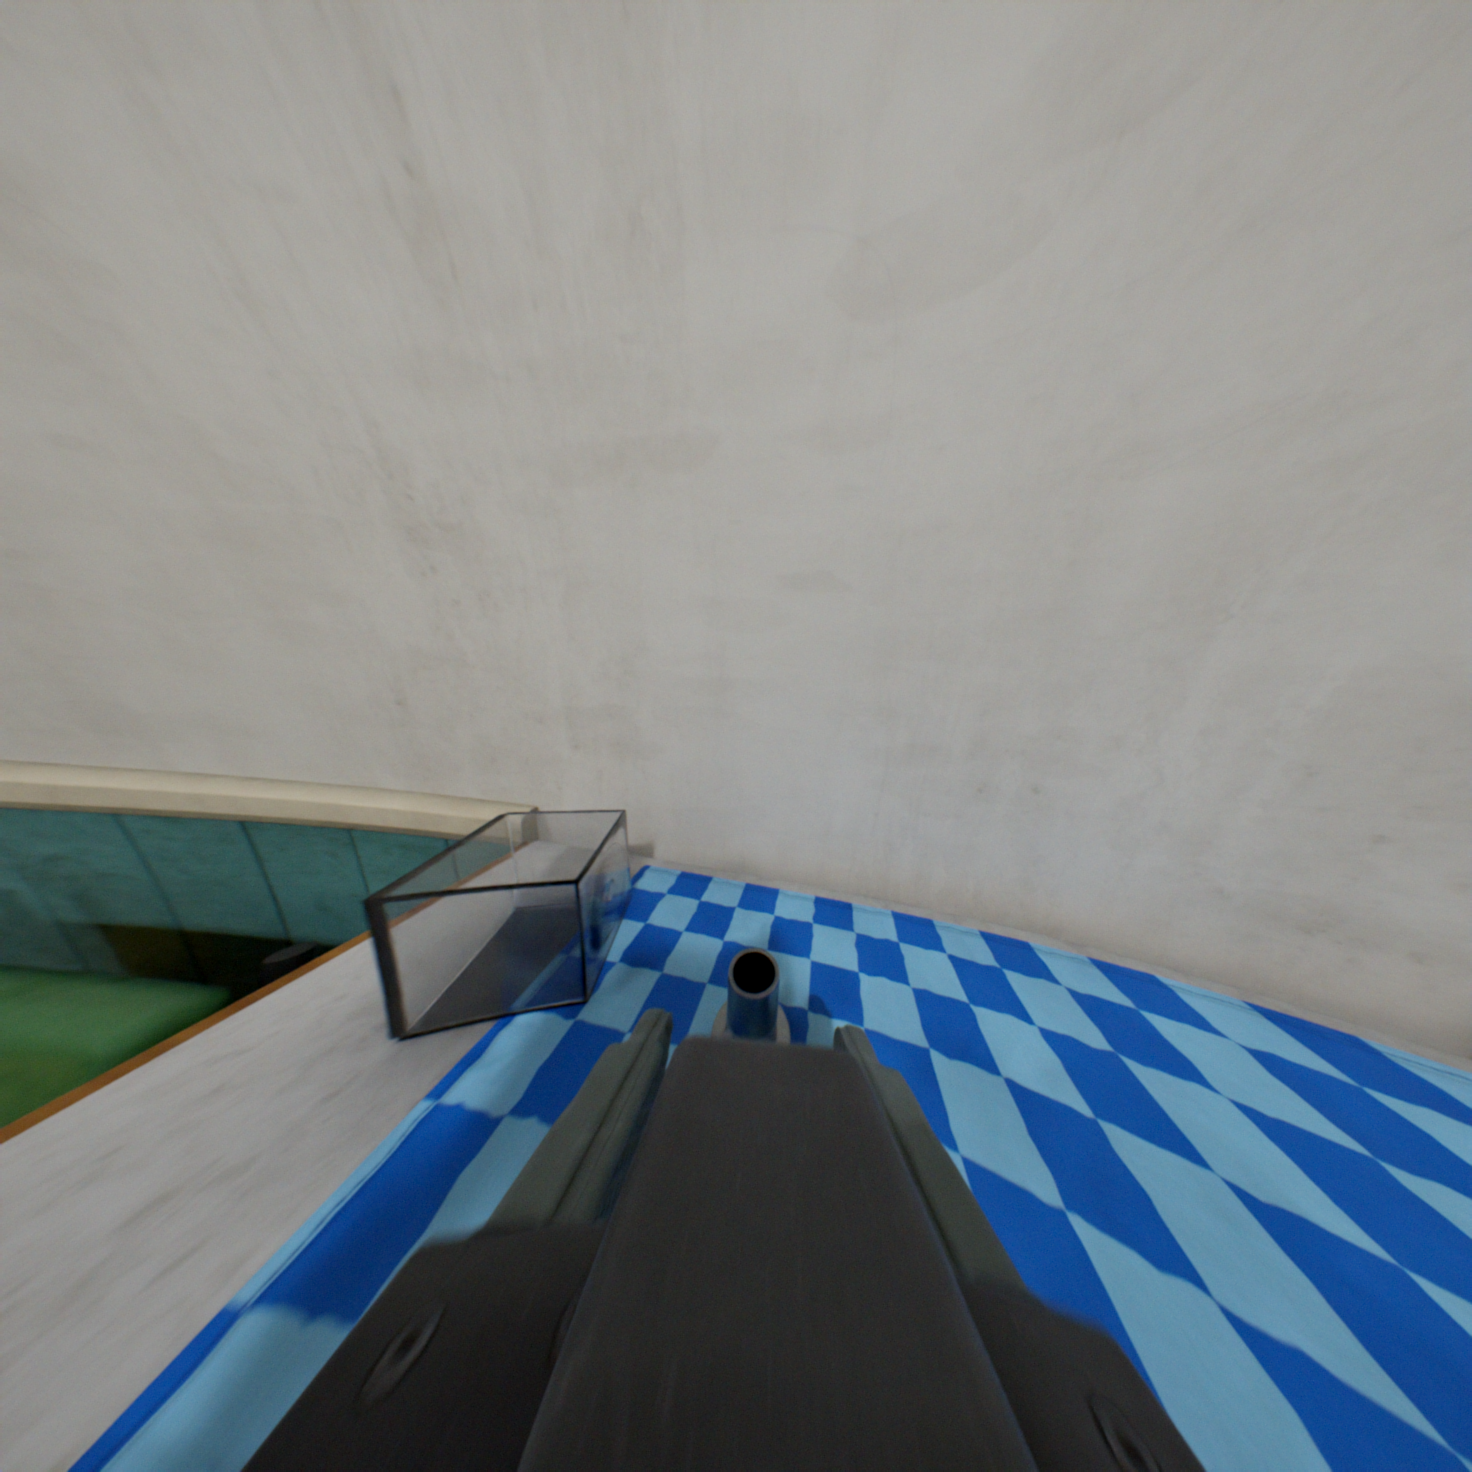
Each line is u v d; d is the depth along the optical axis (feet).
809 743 0.865
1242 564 0.635
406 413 0.871
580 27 0.668
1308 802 0.704
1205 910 0.781
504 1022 0.569
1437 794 0.679
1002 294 0.613
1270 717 0.679
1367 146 0.556
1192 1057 0.609
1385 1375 0.421
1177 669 0.680
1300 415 0.596
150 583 1.150
